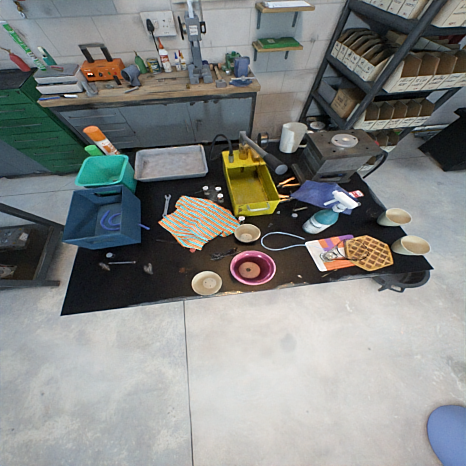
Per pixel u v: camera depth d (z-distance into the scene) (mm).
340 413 1038
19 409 1067
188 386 1108
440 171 2001
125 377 1135
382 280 1309
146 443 990
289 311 1311
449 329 1239
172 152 911
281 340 1222
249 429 1011
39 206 1838
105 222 714
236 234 639
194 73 1231
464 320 1265
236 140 1952
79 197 658
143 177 836
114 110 1299
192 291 579
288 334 1239
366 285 1395
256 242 664
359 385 1098
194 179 831
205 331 1256
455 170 1995
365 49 1226
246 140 574
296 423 1020
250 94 1312
